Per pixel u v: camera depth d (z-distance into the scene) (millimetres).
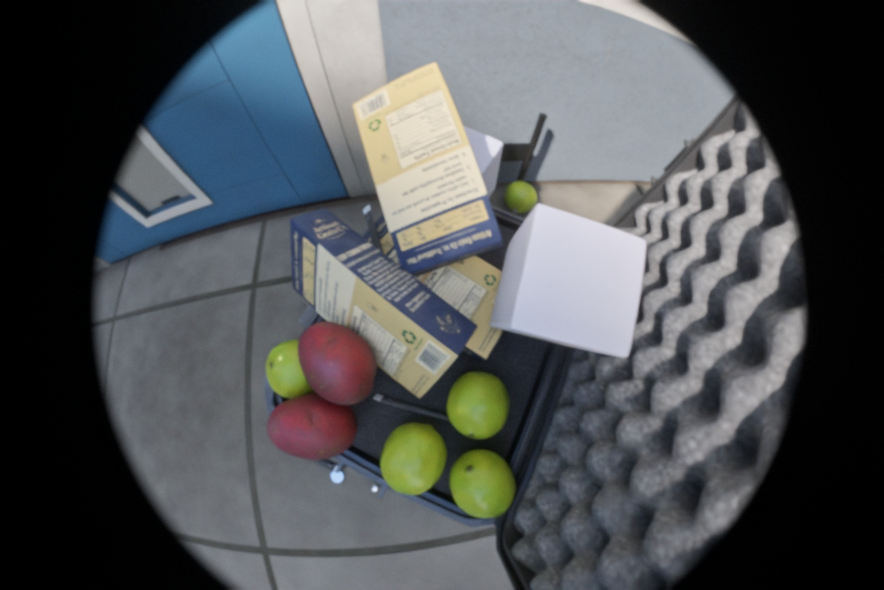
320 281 242
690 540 71
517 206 503
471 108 387
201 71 214
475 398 231
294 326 433
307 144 391
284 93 297
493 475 208
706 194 157
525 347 316
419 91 219
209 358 401
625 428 145
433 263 237
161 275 454
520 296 177
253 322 431
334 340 212
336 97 328
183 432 348
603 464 153
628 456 145
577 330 176
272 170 419
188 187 374
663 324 153
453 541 327
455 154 219
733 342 103
